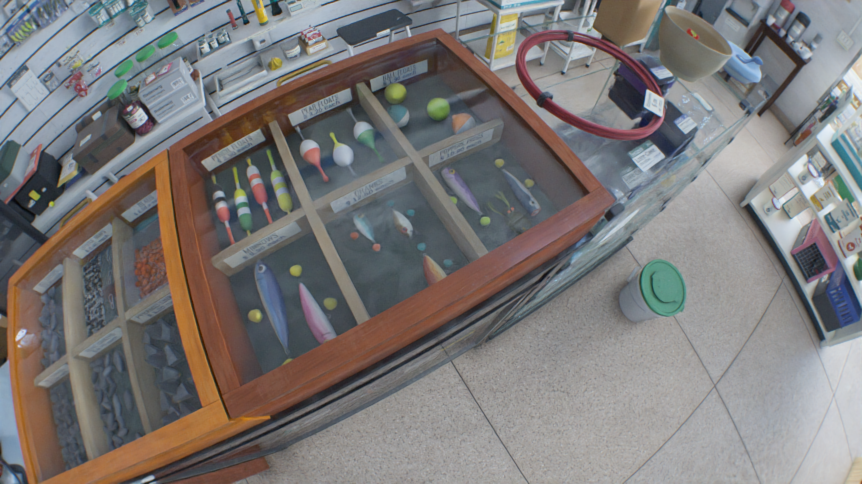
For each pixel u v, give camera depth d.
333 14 1.498
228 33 1.170
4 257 0.483
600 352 1.299
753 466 1.000
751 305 1.357
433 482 1.102
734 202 1.629
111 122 1.009
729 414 1.135
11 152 0.733
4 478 0.239
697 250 1.491
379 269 0.388
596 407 1.206
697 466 1.053
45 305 0.338
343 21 1.566
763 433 1.065
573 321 1.356
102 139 0.999
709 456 1.064
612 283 1.423
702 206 1.606
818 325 1.239
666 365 1.261
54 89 0.837
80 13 0.689
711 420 1.136
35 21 0.544
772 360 1.221
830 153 0.910
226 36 1.123
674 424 1.149
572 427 1.178
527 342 1.324
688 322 1.337
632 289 1.410
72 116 0.996
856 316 0.924
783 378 1.171
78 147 0.966
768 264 1.455
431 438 1.173
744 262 1.462
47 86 0.791
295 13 1.221
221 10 1.147
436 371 1.279
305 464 1.116
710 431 1.114
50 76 0.762
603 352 1.298
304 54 1.421
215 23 1.182
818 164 1.651
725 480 0.999
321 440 1.159
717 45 0.463
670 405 1.186
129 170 1.469
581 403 1.216
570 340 1.323
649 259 1.470
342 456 1.137
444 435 1.178
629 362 1.276
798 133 1.822
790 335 1.267
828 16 1.049
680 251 1.488
